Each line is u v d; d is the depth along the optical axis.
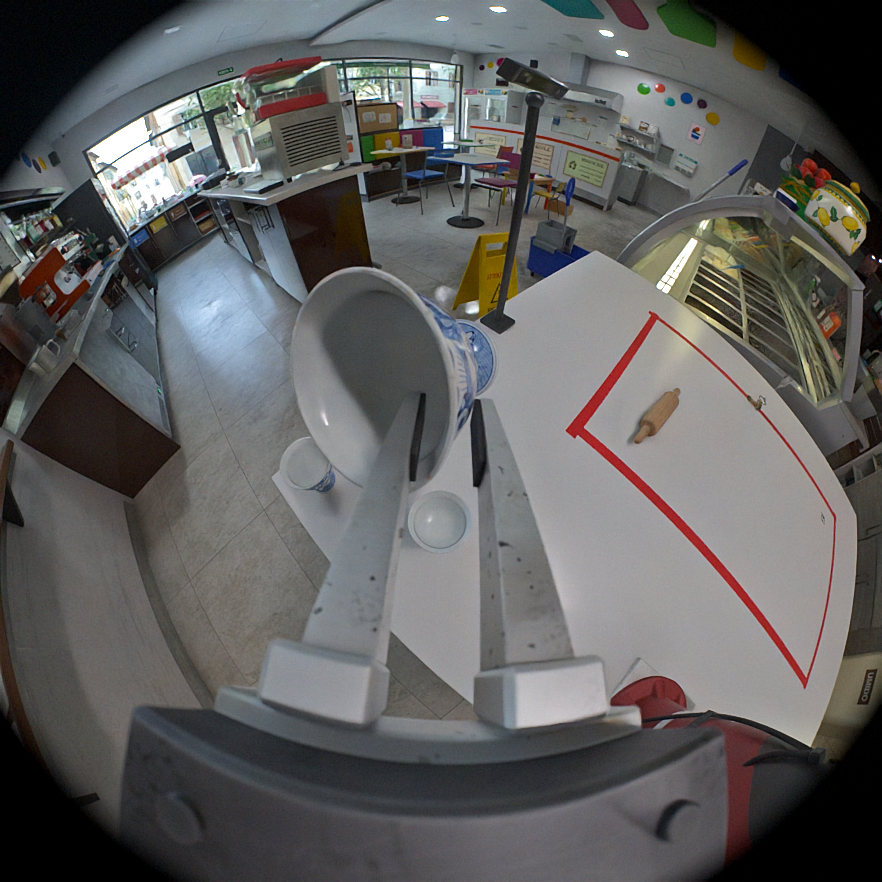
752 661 0.244
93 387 0.678
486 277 1.317
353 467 0.113
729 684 0.237
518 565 0.053
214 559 1.041
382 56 2.141
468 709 0.803
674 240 1.394
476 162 1.694
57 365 0.490
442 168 3.143
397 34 1.580
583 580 0.367
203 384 1.521
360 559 0.051
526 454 0.460
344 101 1.667
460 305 1.772
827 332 0.534
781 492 0.402
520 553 0.055
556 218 2.746
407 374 0.130
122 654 0.477
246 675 0.813
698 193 2.683
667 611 0.329
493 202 2.918
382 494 0.064
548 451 0.462
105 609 0.536
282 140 0.752
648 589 0.351
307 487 0.350
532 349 0.569
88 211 0.880
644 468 0.446
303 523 0.408
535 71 0.138
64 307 0.656
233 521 1.130
